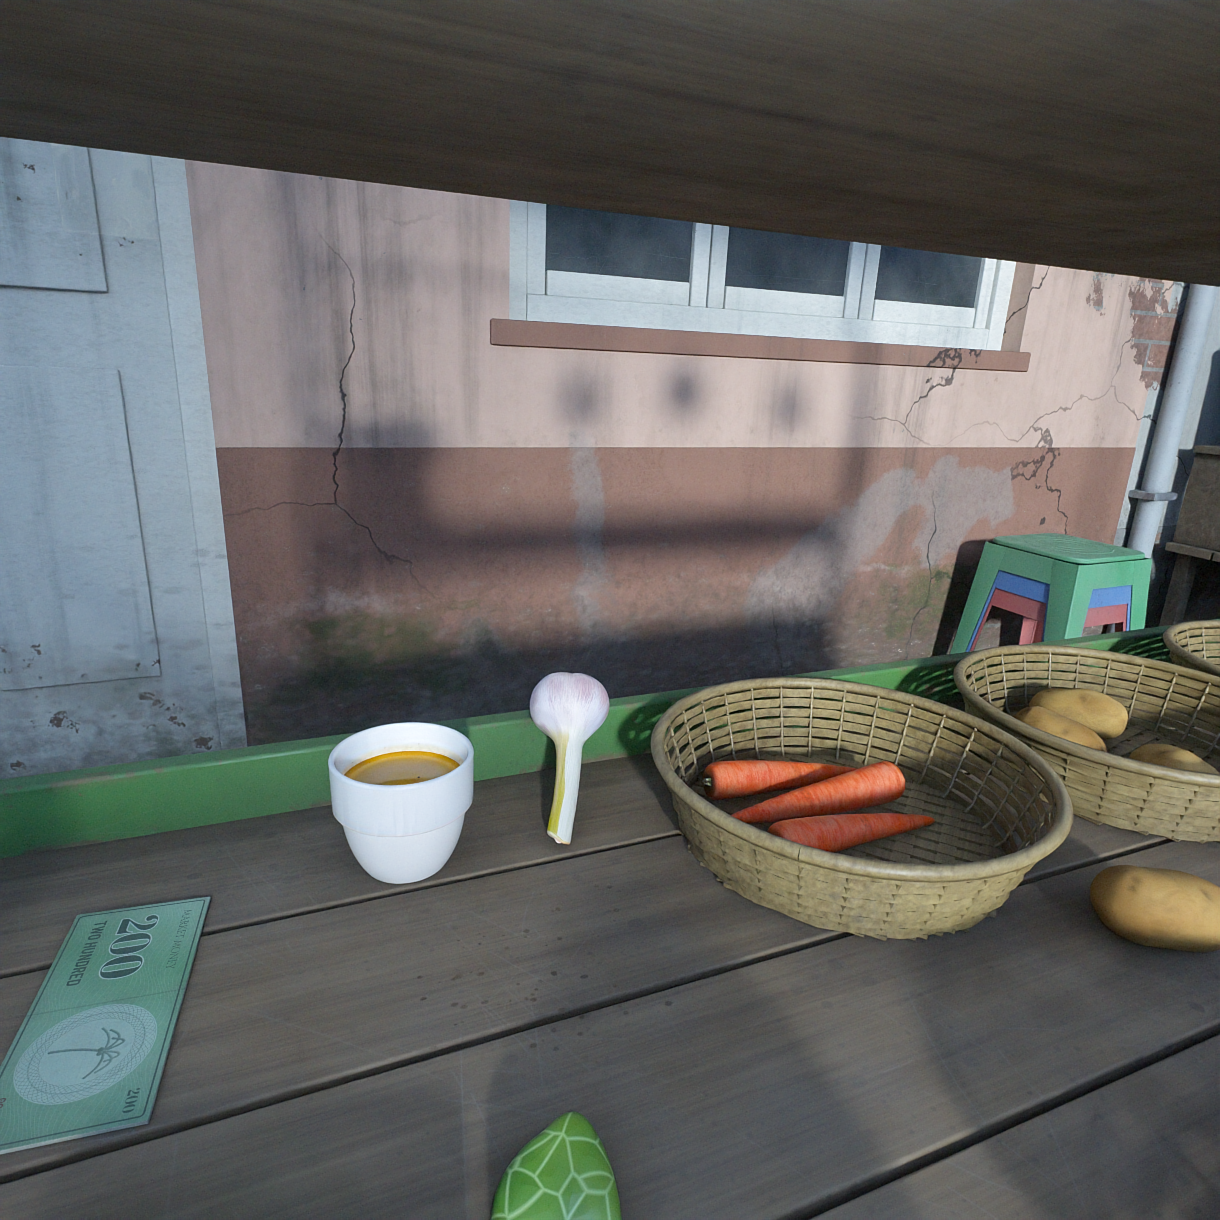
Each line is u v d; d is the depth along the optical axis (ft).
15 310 4.342
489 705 5.870
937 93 0.505
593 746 2.027
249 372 4.642
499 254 4.987
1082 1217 0.972
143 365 4.644
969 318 6.848
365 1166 0.997
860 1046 1.207
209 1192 0.959
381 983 1.290
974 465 7.035
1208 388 7.967
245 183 4.367
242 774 1.698
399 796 1.417
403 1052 1.163
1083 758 1.776
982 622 6.954
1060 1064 1.190
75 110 0.621
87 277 4.396
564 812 1.688
